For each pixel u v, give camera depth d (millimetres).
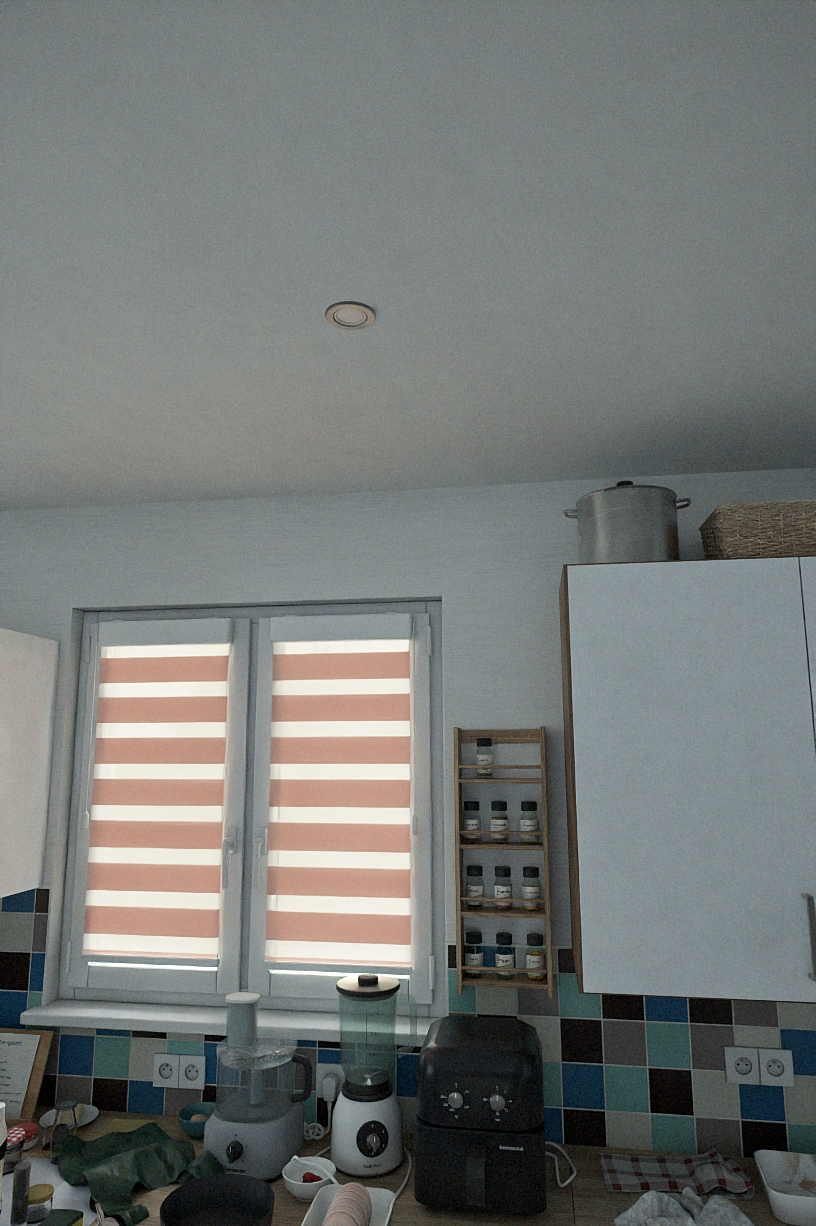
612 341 1456
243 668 2299
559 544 2181
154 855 2226
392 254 1199
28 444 1938
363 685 2214
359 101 916
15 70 874
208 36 832
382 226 1135
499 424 1826
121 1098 2112
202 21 815
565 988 1987
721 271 1244
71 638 2370
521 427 1843
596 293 1303
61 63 865
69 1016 2106
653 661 1751
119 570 2377
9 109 927
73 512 2434
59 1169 1800
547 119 943
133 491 2291
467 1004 2016
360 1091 1828
